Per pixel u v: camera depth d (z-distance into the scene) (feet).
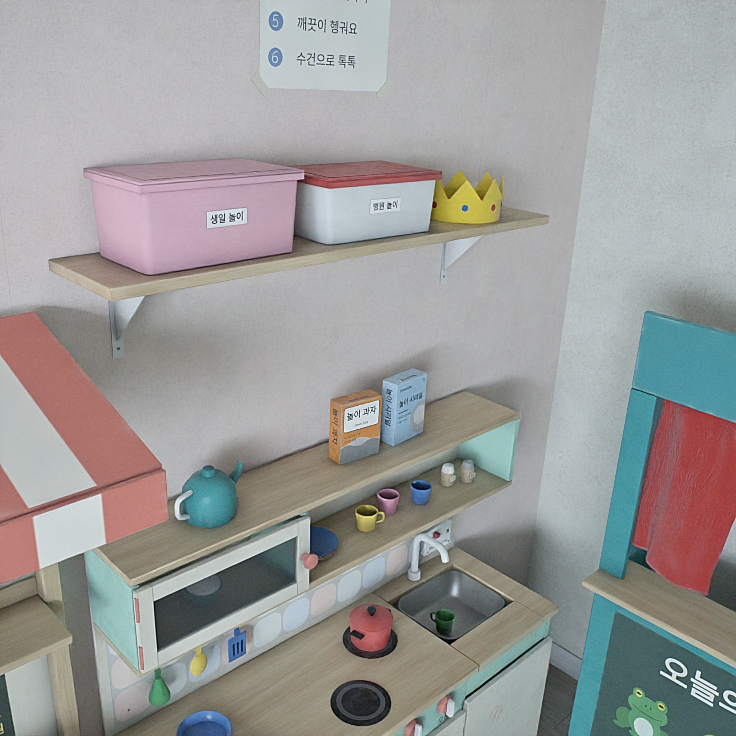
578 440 7.510
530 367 7.171
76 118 3.719
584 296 7.115
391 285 5.574
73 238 3.882
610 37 6.390
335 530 5.526
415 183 4.583
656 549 5.629
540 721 7.598
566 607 8.069
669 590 5.775
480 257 6.186
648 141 6.357
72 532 2.862
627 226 6.658
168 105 4.022
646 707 5.961
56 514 2.795
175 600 4.741
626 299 6.817
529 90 6.003
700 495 5.296
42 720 4.460
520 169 6.212
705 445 5.228
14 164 3.585
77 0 3.562
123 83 3.826
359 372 5.608
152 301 4.293
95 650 4.618
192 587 4.626
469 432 5.737
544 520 8.031
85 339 4.085
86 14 3.608
